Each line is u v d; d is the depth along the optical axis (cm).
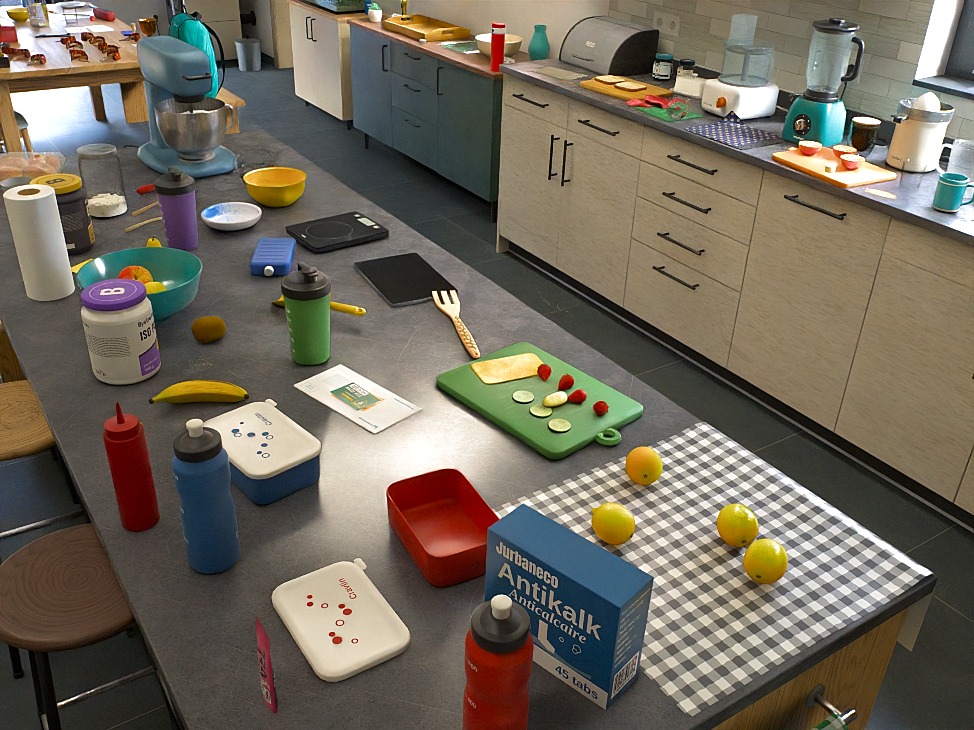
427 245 235.6
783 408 341.6
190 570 131.0
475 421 166.4
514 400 169.3
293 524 140.3
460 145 498.9
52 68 455.6
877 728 223.5
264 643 105.5
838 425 314.1
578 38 421.1
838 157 304.0
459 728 109.6
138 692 225.2
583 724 110.7
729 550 138.5
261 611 124.7
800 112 320.6
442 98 501.9
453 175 513.0
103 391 170.8
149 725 217.1
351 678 115.4
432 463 155.0
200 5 773.7
